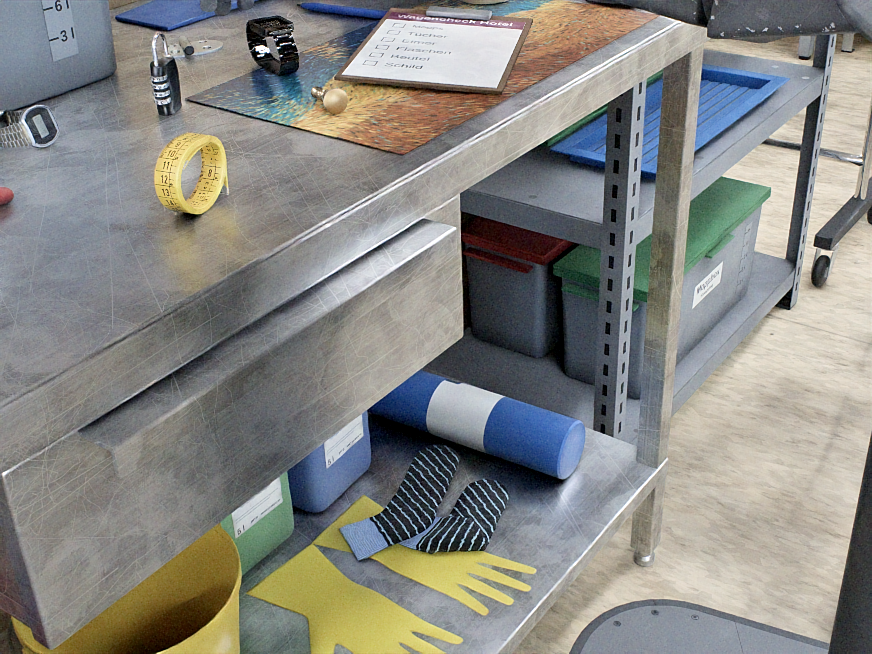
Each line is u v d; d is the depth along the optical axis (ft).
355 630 4.702
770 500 6.329
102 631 4.466
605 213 5.430
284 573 5.005
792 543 6.026
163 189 2.712
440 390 5.696
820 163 10.276
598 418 6.030
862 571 2.847
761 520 6.189
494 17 4.099
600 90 3.730
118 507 2.486
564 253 6.824
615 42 3.885
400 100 3.452
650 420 5.441
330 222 2.782
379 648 4.617
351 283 2.824
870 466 2.738
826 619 5.559
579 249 6.632
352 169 3.022
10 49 3.401
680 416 7.034
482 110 3.355
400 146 3.136
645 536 5.795
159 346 2.422
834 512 6.226
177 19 4.239
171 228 2.750
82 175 3.048
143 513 2.556
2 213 2.856
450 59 3.687
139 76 3.746
